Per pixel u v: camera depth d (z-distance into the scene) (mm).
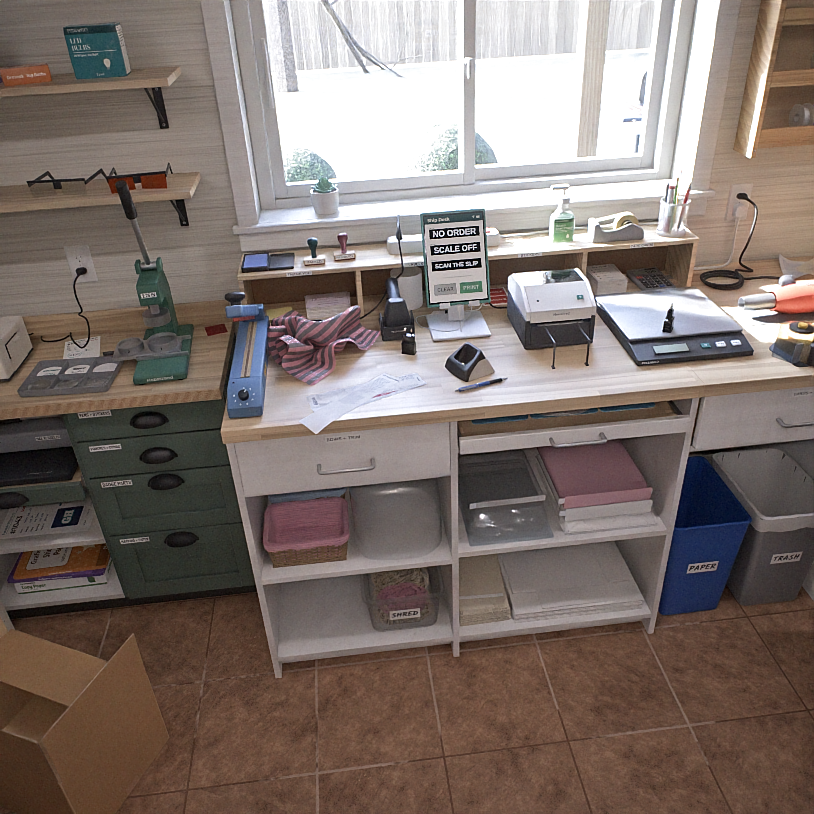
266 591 2056
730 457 2403
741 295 2182
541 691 2123
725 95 2135
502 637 2291
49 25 1863
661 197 2244
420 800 1871
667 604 2301
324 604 2317
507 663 2209
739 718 2025
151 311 2035
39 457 2200
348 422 1717
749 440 1891
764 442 1924
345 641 2191
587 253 2135
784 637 2244
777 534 2171
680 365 1853
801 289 2015
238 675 2215
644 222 2313
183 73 1953
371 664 2228
